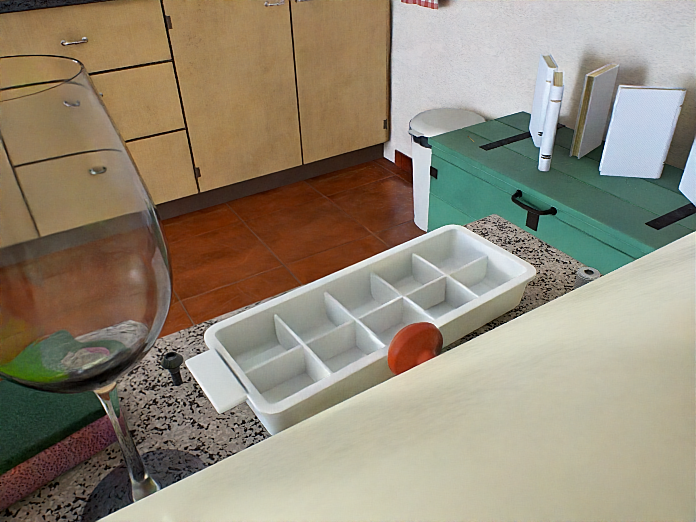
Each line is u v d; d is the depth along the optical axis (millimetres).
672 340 146
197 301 1865
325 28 2239
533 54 1818
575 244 1322
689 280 197
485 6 1927
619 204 1292
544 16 1737
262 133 2310
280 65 2213
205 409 358
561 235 1351
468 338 405
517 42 1858
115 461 328
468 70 2094
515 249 498
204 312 1816
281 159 2413
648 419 120
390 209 2340
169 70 2006
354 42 2335
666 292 193
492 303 401
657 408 122
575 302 261
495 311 410
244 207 2398
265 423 332
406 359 296
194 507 163
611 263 1251
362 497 116
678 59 1435
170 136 2118
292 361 366
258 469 179
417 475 118
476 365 204
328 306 413
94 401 324
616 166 1399
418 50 2306
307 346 364
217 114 2173
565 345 174
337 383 329
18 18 1709
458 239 468
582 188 1363
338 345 386
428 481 115
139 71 1956
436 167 1691
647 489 105
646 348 145
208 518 144
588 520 101
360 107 2499
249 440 337
